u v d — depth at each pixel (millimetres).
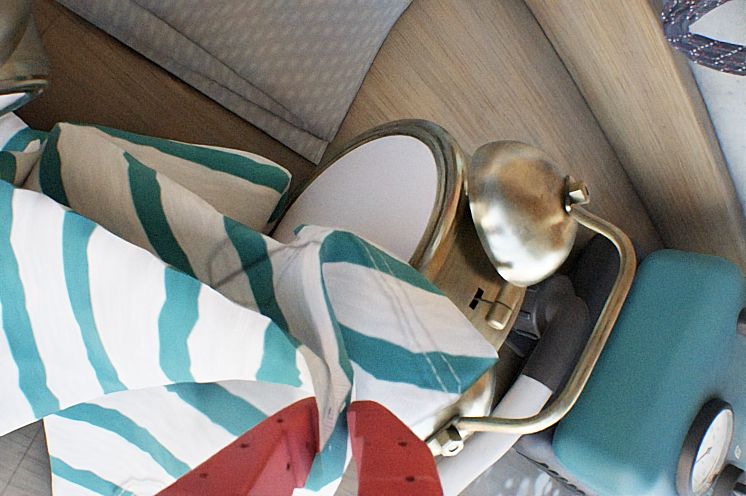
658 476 281
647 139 379
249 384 152
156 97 226
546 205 163
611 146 414
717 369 301
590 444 305
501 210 162
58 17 198
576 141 387
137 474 190
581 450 308
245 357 121
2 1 86
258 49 241
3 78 110
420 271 162
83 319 145
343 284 140
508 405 311
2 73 109
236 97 242
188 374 137
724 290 305
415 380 139
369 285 139
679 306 315
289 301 137
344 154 240
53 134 184
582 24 324
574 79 373
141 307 127
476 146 332
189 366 132
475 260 173
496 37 329
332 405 108
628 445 289
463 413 154
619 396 309
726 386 316
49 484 221
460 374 143
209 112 240
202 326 122
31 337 154
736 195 387
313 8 249
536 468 423
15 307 148
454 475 308
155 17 214
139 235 167
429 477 83
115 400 194
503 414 309
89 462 202
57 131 183
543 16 338
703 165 364
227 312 119
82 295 137
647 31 298
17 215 130
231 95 241
